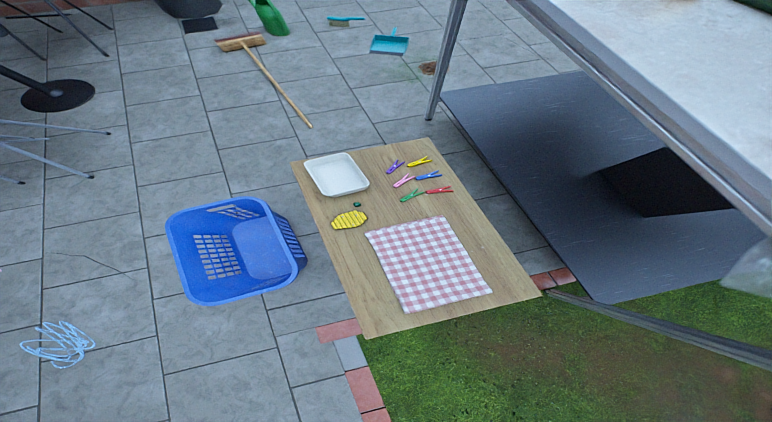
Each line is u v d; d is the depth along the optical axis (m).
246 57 1.550
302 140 1.302
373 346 0.930
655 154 0.772
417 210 0.610
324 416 0.848
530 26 1.680
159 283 1.018
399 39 1.586
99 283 1.017
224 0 1.784
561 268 1.045
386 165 0.661
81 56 1.549
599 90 1.148
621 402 0.865
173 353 0.919
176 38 1.622
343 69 1.513
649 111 0.397
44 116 1.360
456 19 0.749
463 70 1.510
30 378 0.888
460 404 0.861
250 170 1.229
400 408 0.857
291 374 0.895
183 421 0.842
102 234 1.098
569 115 1.089
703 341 0.483
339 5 1.766
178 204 1.157
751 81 0.366
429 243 0.572
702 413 0.854
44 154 1.265
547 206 0.917
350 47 1.590
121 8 1.744
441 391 0.876
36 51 1.565
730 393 0.876
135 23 1.680
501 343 0.935
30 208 1.146
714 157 0.346
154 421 0.841
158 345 0.931
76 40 1.608
